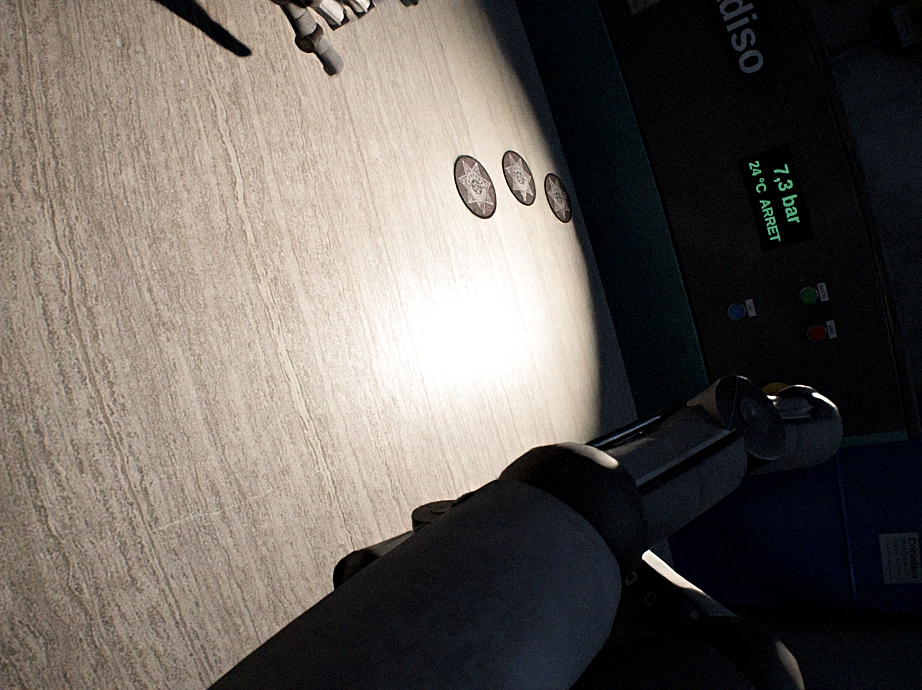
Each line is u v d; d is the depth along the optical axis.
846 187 0.672
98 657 0.218
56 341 0.235
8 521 0.204
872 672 0.936
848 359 0.714
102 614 0.225
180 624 0.252
